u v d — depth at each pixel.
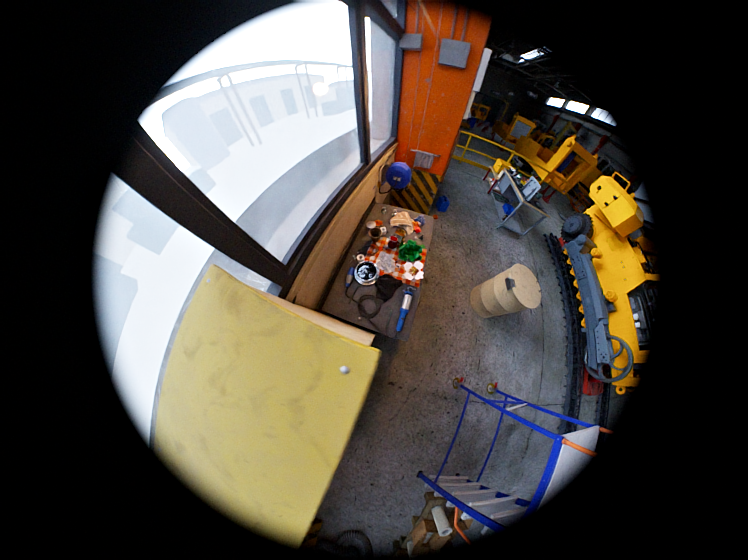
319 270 0.867
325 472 0.099
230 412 0.122
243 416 0.123
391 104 1.030
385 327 0.892
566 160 1.918
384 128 1.317
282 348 0.175
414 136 1.309
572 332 1.377
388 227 1.237
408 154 1.554
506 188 2.265
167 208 0.117
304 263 0.675
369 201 1.350
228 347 0.168
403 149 1.511
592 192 1.042
